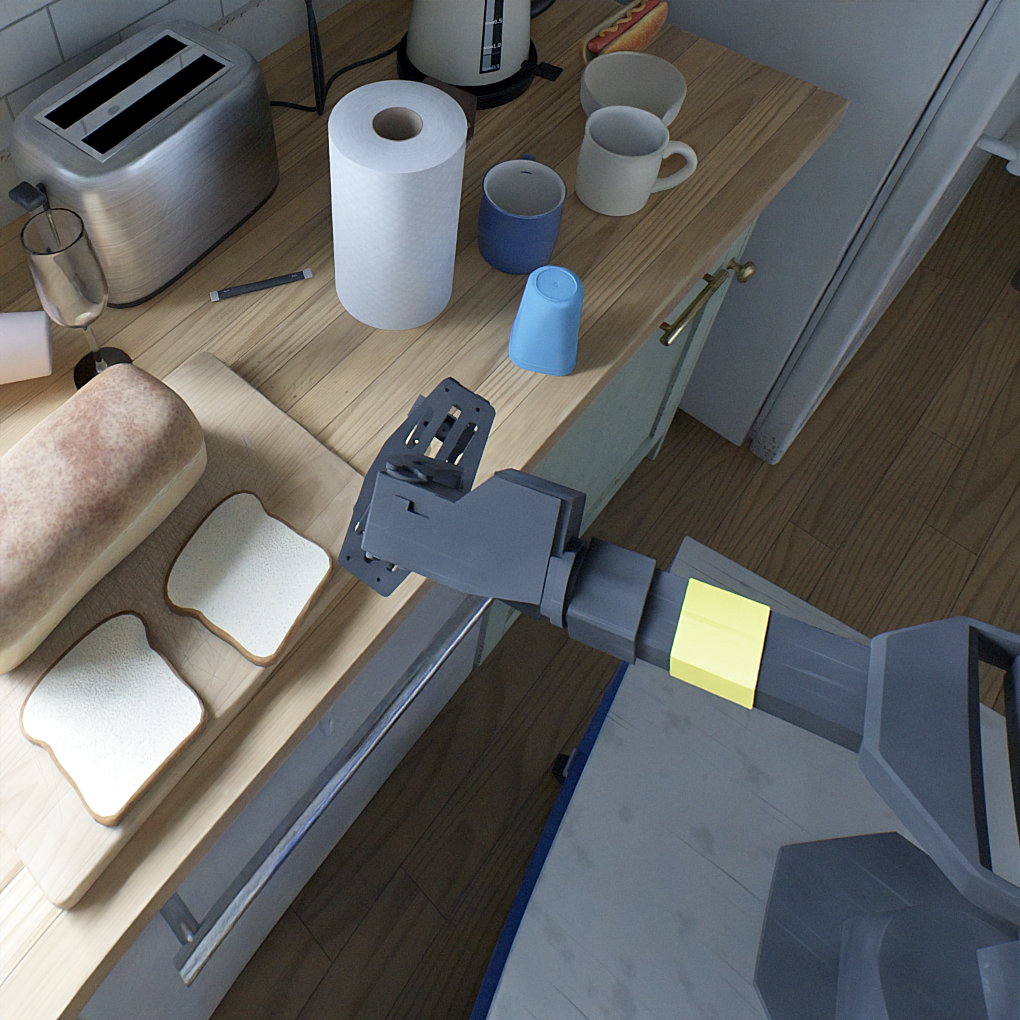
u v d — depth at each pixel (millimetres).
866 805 766
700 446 1843
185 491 796
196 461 789
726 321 1640
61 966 640
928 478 1779
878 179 1294
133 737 695
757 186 1082
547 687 1565
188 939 794
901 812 425
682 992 699
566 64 1250
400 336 963
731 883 736
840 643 461
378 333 967
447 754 1507
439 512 539
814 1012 689
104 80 984
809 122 1150
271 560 778
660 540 1721
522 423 889
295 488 833
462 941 1354
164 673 724
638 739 800
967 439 1829
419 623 1059
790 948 707
